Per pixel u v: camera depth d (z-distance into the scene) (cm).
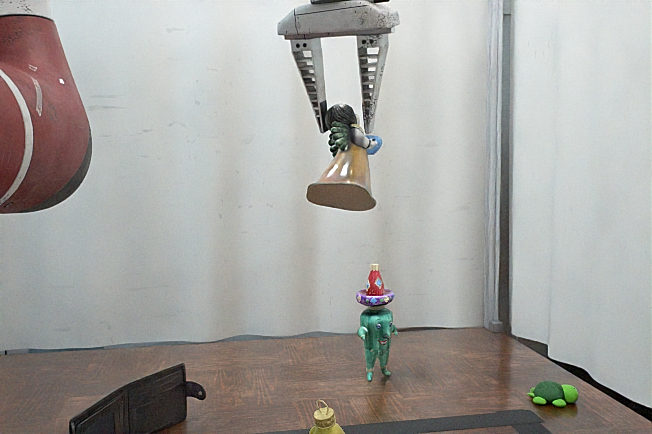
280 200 108.5
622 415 75.7
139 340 107.8
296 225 109.4
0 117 46.1
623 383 81.8
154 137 104.7
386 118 110.5
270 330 110.8
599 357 86.4
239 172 108.8
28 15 59.8
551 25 99.3
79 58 101.6
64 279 104.2
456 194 114.1
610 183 83.0
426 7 111.1
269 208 109.0
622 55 80.1
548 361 95.8
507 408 78.1
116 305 106.1
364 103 65.7
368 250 111.4
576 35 90.8
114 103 102.8
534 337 106.7
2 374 92.3
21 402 81.6
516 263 108.6
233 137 107.7
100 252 104.4
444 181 114.0
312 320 113.3
